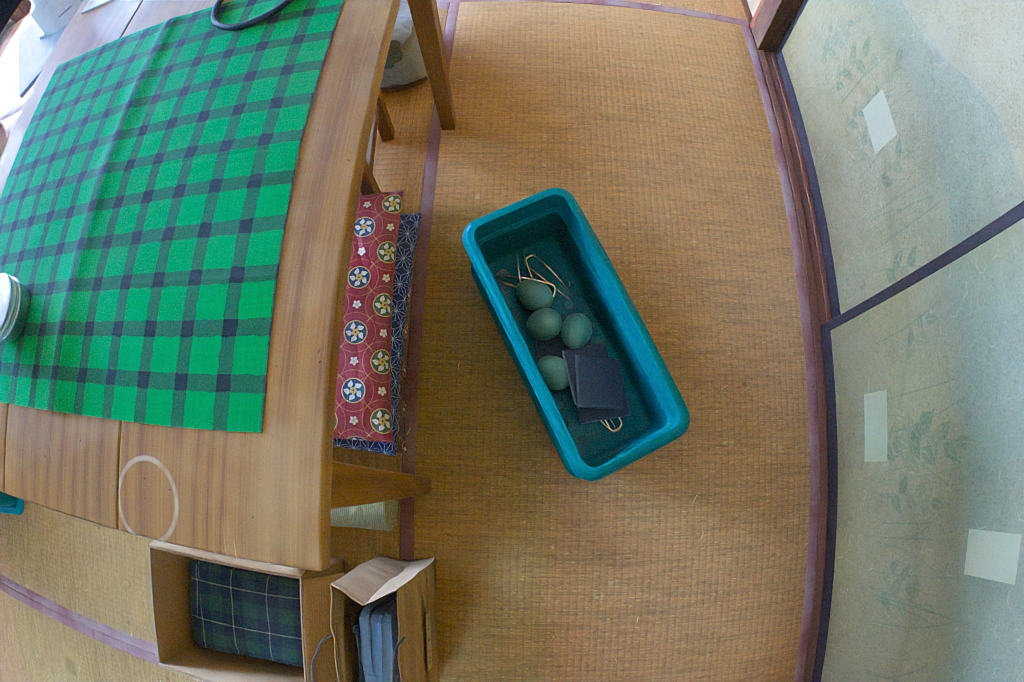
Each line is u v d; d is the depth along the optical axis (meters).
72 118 0.435
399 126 1.206
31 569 0.966
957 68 0.570
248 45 0.442
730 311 1.117
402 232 1.038
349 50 0.437
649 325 1.110
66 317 0.379
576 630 0.987
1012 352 0.512
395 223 0.988
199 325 0.382
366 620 0.727
